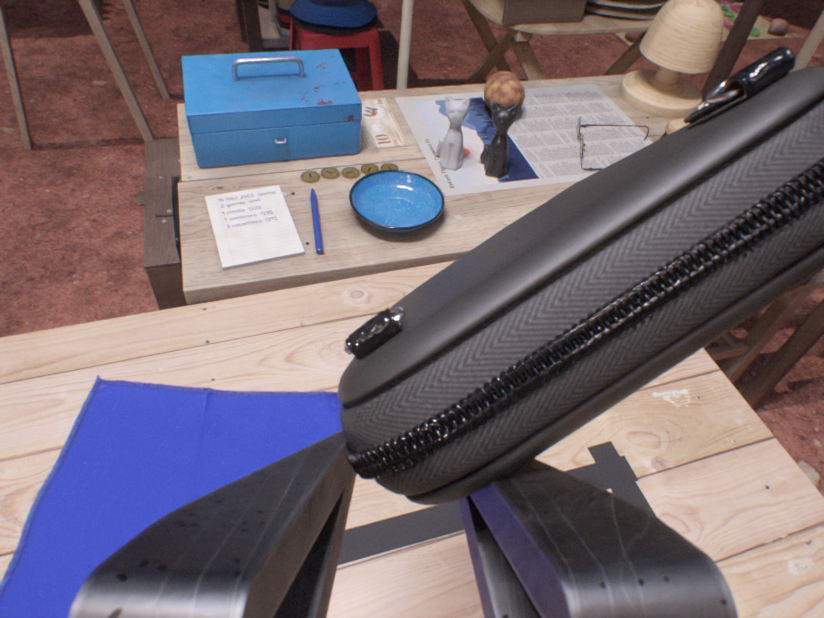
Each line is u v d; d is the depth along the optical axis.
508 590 0.106
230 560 0.072
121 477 0.494
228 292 0.735
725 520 0.515
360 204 0.836
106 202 2.021
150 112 2.418
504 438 0.094
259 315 0.627
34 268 1.787
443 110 1.053
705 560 0.070
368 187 0.857
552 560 0.072
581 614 0.065
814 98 0.094
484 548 0.113
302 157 0.911
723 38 3.464
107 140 2.259
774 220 0.090
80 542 0.456
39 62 2.614
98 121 2.339
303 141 0.891
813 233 0.092
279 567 0.079
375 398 0.099
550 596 0.072
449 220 0.846
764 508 0.526
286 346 0.602
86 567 0.445
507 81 1.011
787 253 0.092
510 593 0.106
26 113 2.113
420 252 0.794
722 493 0.533
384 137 0.975
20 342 0.578
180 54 2.771
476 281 0.103
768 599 0.473
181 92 2.545
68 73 2.567
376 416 0.098
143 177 2.128
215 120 0.826
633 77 1.157
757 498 0.532
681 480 0.538
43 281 1.753
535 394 0.093
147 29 2.921
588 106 1.109
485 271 0.107
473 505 0.122
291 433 0.535
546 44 3.202
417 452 0.095
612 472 0.537
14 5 2.969
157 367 0.572
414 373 0.098
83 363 0.568
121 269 1.818
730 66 1.512
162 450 0.513
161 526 0.081
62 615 0.422
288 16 2.355
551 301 0.093
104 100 2.450
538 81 1.161
